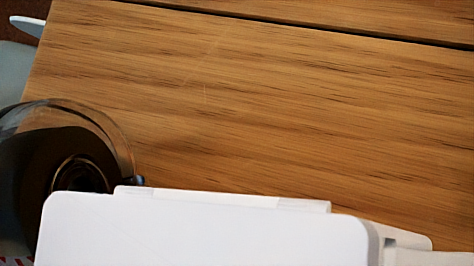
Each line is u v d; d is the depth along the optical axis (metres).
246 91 0.222
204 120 0.226
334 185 0.201
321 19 0.216
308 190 0.205
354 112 0.204
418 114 0.195
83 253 0.093
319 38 0.214
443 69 0.195
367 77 0.204
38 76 0.264
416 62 0.199
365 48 0.207
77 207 0.095
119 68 0.247
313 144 0.207
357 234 0.077
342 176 0.201
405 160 0.194
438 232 0.185
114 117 0.243
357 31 0.212
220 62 0.229
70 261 0.094
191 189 0.223
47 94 0.260
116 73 0.247
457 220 0.184
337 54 0.210
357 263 0.076
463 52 0.194
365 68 0.205
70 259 0.094
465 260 0.092
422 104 0.195
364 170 0.198
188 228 0.087
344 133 0.204
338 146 0.204
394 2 0.206
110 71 0.249
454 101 0.191
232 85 0.225
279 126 0.214
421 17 0.201
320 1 0.217
